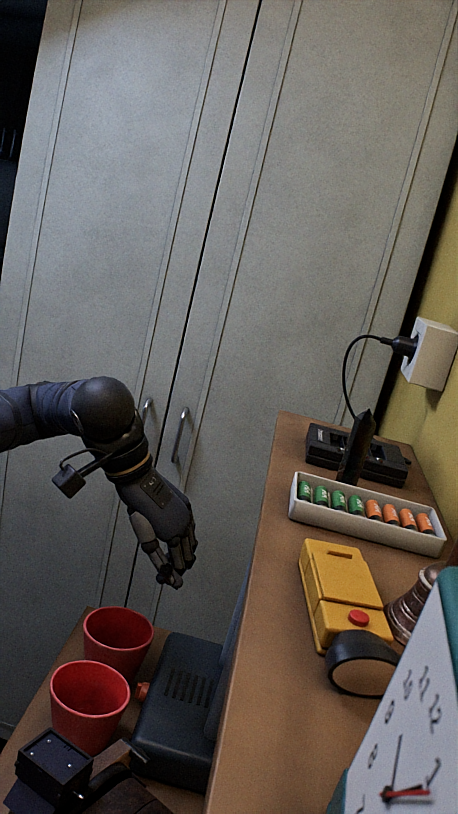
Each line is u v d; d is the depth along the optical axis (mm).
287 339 1141
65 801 615
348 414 1164
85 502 1306
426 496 725
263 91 1021
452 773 153
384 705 248
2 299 1203
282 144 1042
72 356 1215
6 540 1367
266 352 1154
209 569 1307
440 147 1003
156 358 1190
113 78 1050
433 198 1029
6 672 1486
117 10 1014
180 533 753
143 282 1151
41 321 1204
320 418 1175
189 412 1212
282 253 1098
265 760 311
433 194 1027
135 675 955
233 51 1008
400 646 433
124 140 1080
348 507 621
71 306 1186
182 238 1117
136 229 1124
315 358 1144
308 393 1165
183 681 903
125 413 702
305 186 1058
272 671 380
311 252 1089
